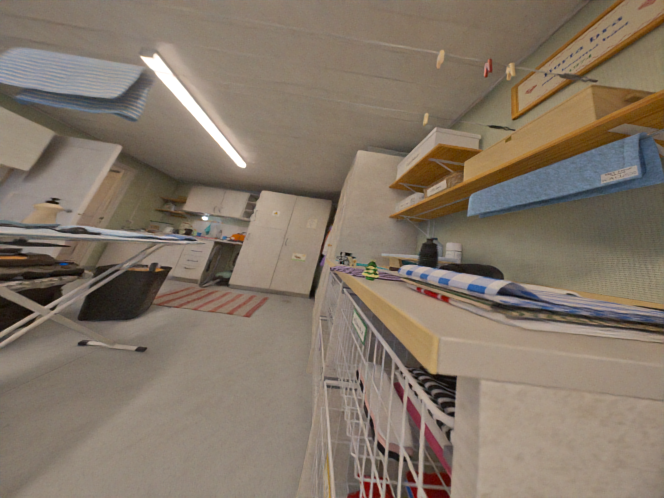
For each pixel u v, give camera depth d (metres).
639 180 0.281
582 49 0.526
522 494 0.094
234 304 1.764
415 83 0.892
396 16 0.657
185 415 0.633
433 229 1.009
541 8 0.589
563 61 0.568
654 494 0.098
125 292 1.208
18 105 1.463
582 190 0.316
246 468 0.510
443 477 0.429
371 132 1.282
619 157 0.284
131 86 0.649
